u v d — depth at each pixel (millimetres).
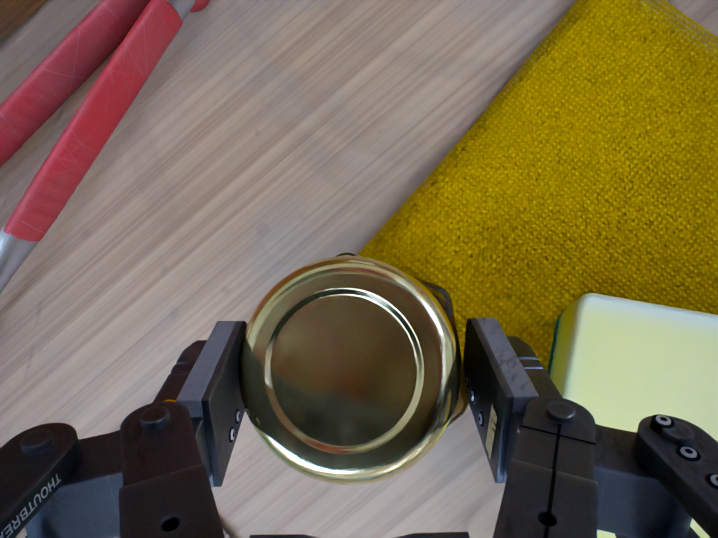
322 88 200
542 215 177
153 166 207
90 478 87
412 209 185
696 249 169
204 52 211
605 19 184
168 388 112
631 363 139
